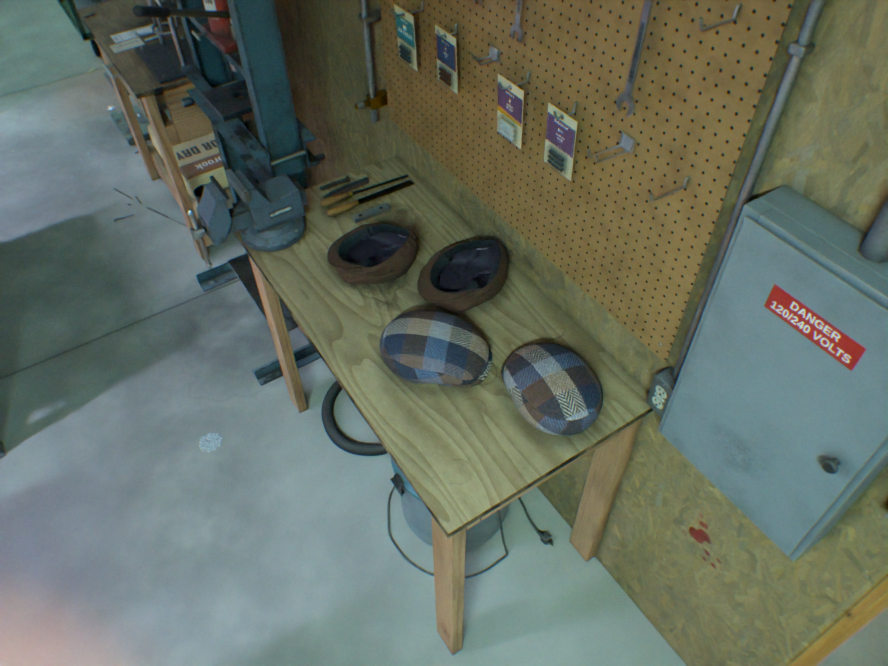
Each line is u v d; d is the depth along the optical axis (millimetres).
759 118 1110
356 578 2304
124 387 2844
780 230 1049
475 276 1938
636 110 1298
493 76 1641
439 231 2083
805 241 1027
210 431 2697
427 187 2227
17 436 2693
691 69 1155
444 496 1502
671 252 1378
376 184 2220
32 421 2739
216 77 2660
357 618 2218
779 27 995
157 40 2965
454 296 1831
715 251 1309
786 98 1041
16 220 3568
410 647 2157
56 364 2930
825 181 1059
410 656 2140
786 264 1056
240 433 2689
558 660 2126
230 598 2266
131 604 2257
